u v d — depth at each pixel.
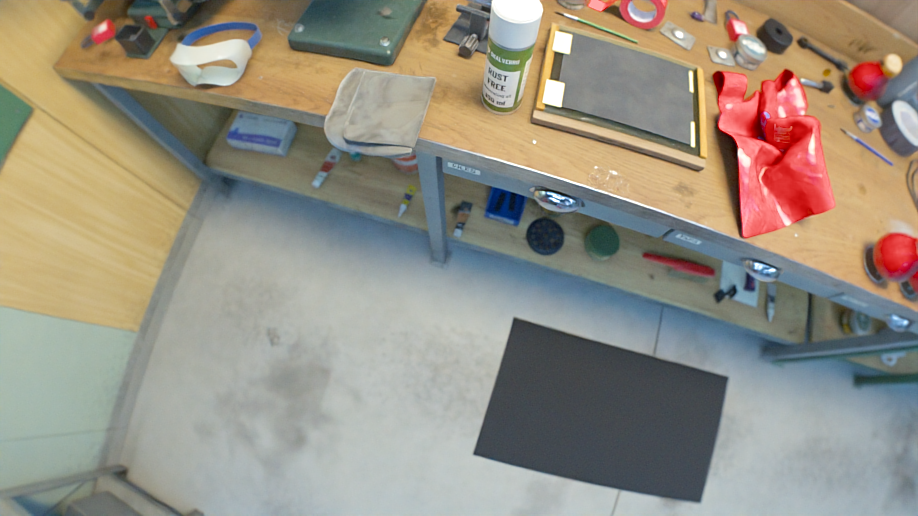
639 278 1.260
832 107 0.672
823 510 1.193
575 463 1.278
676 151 0.600
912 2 0.539
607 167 0.609
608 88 0.618
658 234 0.714
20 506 0.713
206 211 1.504
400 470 1.270
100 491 1.083
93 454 1.088
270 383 1.340
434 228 1.115
